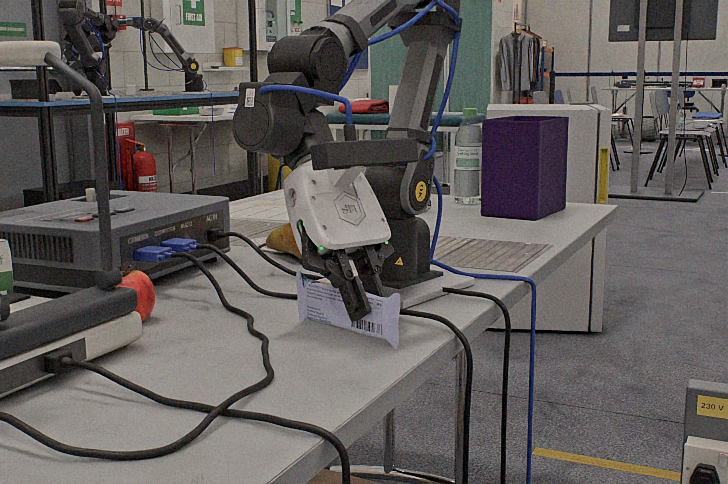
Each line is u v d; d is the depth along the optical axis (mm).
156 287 1195
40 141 3430
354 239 934
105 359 900
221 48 6498
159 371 863
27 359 794
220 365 879
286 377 843
